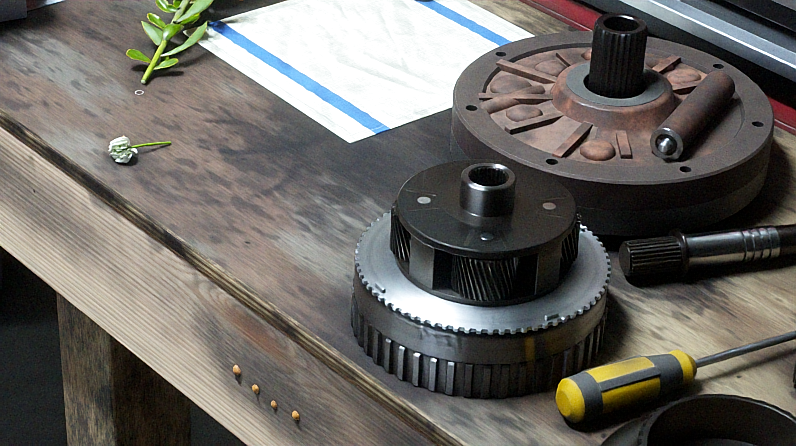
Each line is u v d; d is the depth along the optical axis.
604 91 1.506
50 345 2.894
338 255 1.438
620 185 1.421
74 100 1.636
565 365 1.299
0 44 1.723
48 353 2.876
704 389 1.307
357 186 1.527
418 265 1.290
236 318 1.421
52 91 1.649
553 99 1.523
